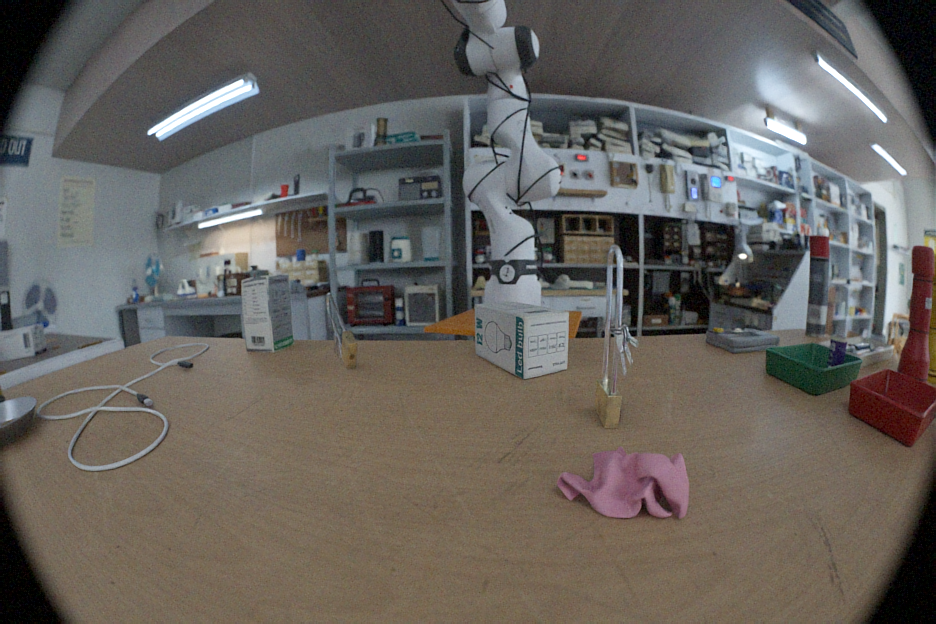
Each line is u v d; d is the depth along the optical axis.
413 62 1.730
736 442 0.175
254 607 0.080
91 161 1.447
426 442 0.227
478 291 1.746
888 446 0.083
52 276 1.189
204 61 1.151
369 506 0.156
